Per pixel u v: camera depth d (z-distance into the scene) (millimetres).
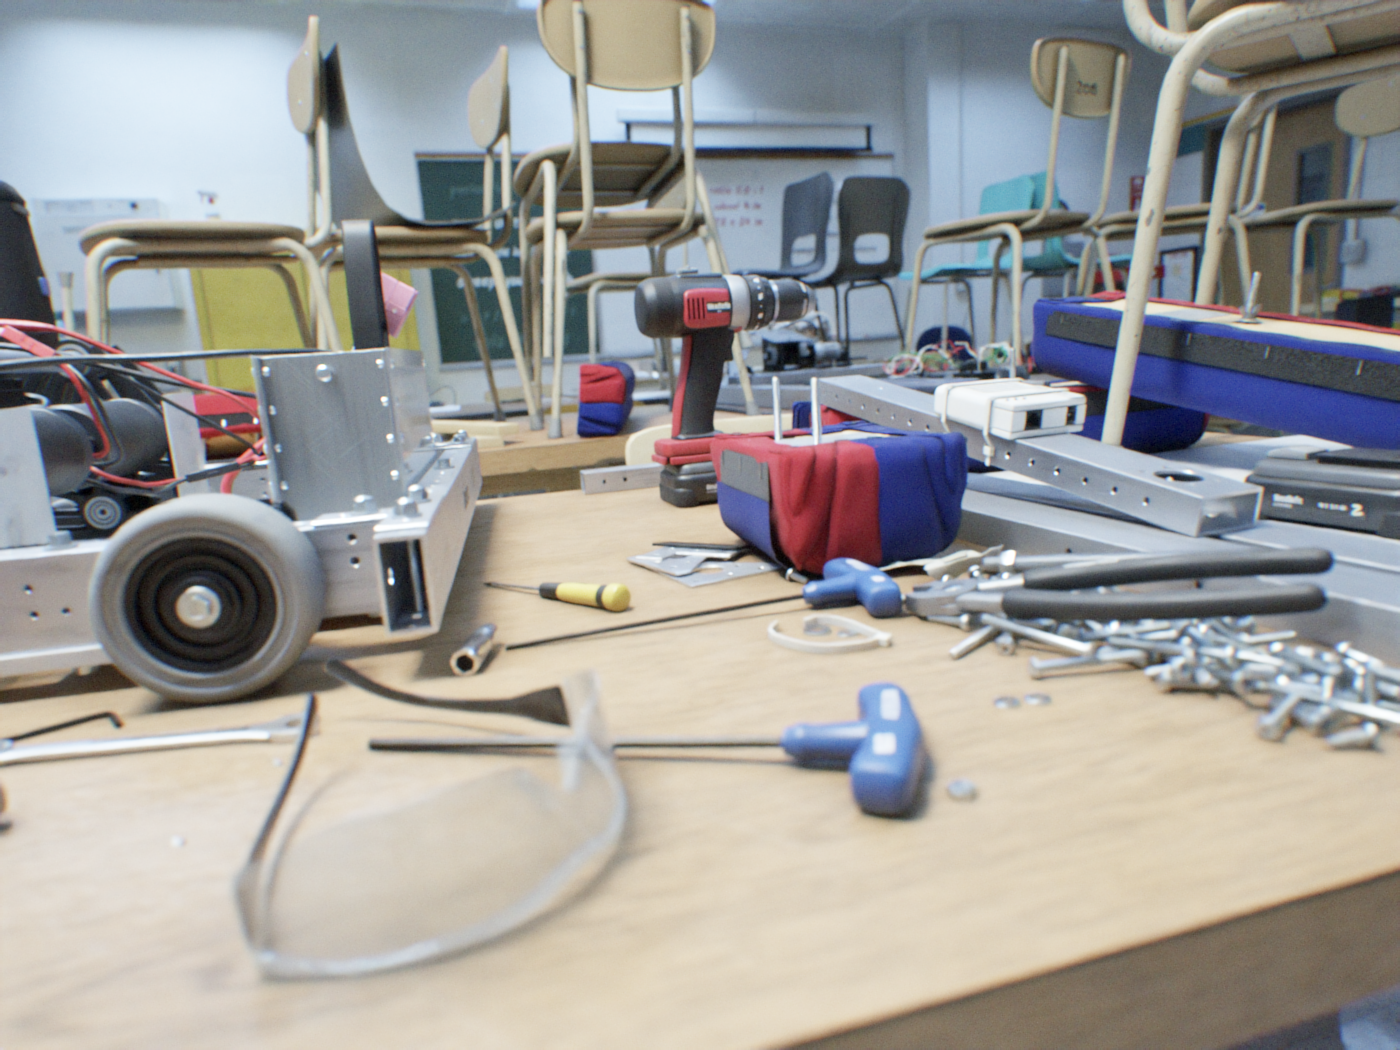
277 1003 226
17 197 1327
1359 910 248
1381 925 251
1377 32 845
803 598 523
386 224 1817
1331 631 411
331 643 524
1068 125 6296
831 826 290
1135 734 339
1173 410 1007
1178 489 535
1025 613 439
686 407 897
